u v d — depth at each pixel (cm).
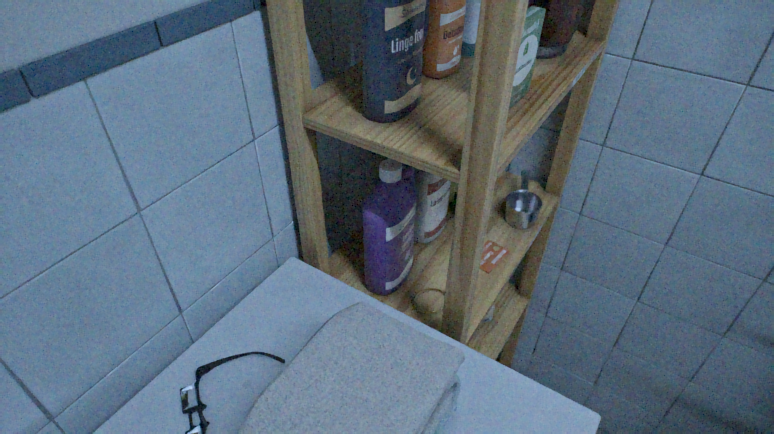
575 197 124.8
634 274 127.7
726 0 86.8
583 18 101.0
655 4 92.9
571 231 131.0
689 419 144.4
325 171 96.2
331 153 95.7
